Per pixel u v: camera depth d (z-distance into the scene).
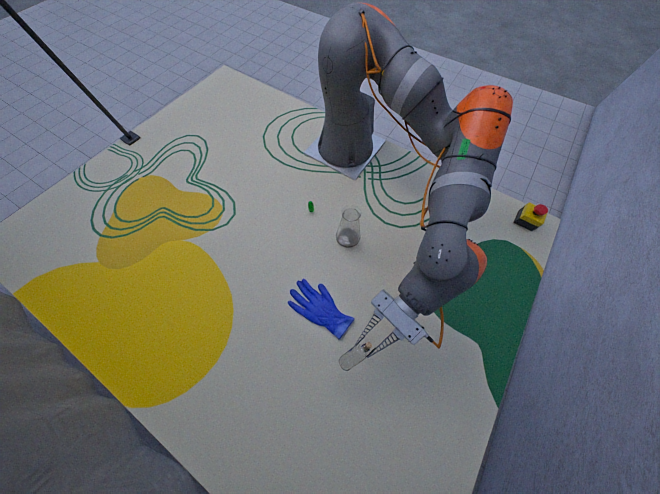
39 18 2.891
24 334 0.698
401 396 0.671
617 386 0.878
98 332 0.740
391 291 0.791
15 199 1.857
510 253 0.845
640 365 0.850
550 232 0.878
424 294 0.519
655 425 0.737
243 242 0.863
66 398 0.595
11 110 2.255
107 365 0.704
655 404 0.761
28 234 0.877
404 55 0.620
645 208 1.177
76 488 0.446
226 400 0.667
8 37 2.728
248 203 0.931
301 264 0.829
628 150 1.520
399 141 2.104
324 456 0.618
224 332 0.739
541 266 0.826
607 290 1.119
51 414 0.519
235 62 2.565
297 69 2.518
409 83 0.619
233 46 2.683
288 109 1.147
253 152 1.037
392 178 0.980
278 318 0.756
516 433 1.148
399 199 0.938
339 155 0.950
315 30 2.813
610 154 1.664
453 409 0.659
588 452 0.851
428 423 0.646
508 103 0.540
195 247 0.855
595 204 1.520
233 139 1.068
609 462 0.786
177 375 0.693
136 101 2.313
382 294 0.570
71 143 2.092
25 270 0.821
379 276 0.811
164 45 2.686
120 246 0.857
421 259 0.508
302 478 0.601
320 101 2.317
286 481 0.599
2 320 0.690
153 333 0.739
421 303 0.523
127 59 2.580
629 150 1.512
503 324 0.749
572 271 1.383
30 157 2.027
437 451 0.622
